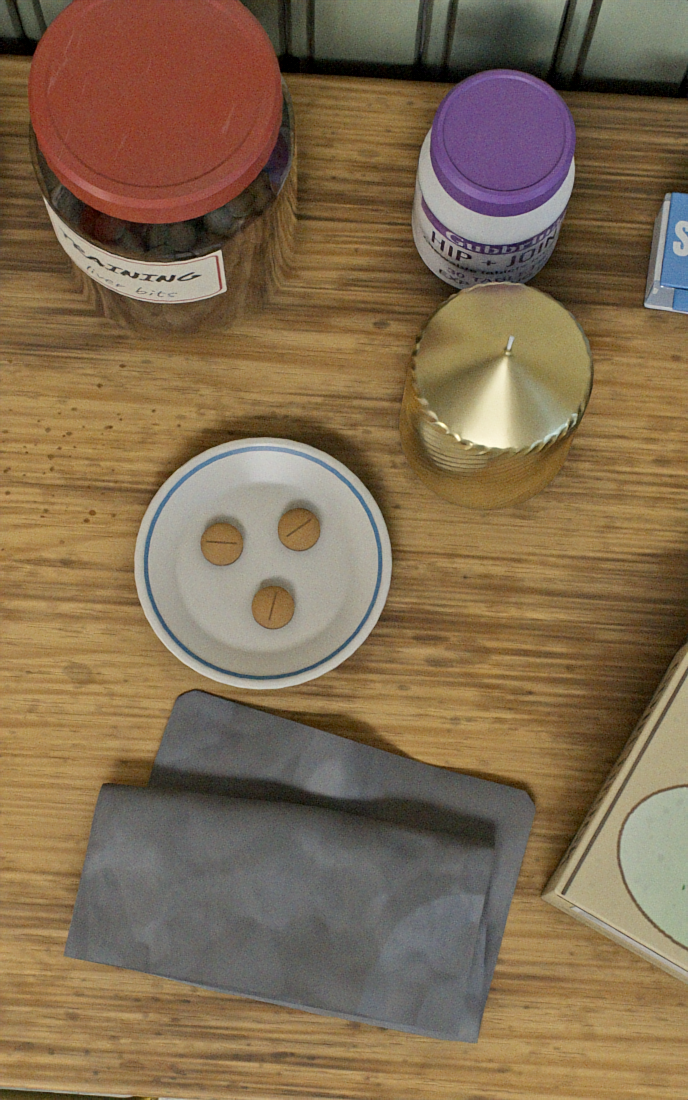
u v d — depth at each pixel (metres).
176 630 0.800
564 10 0.824
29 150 0.853
